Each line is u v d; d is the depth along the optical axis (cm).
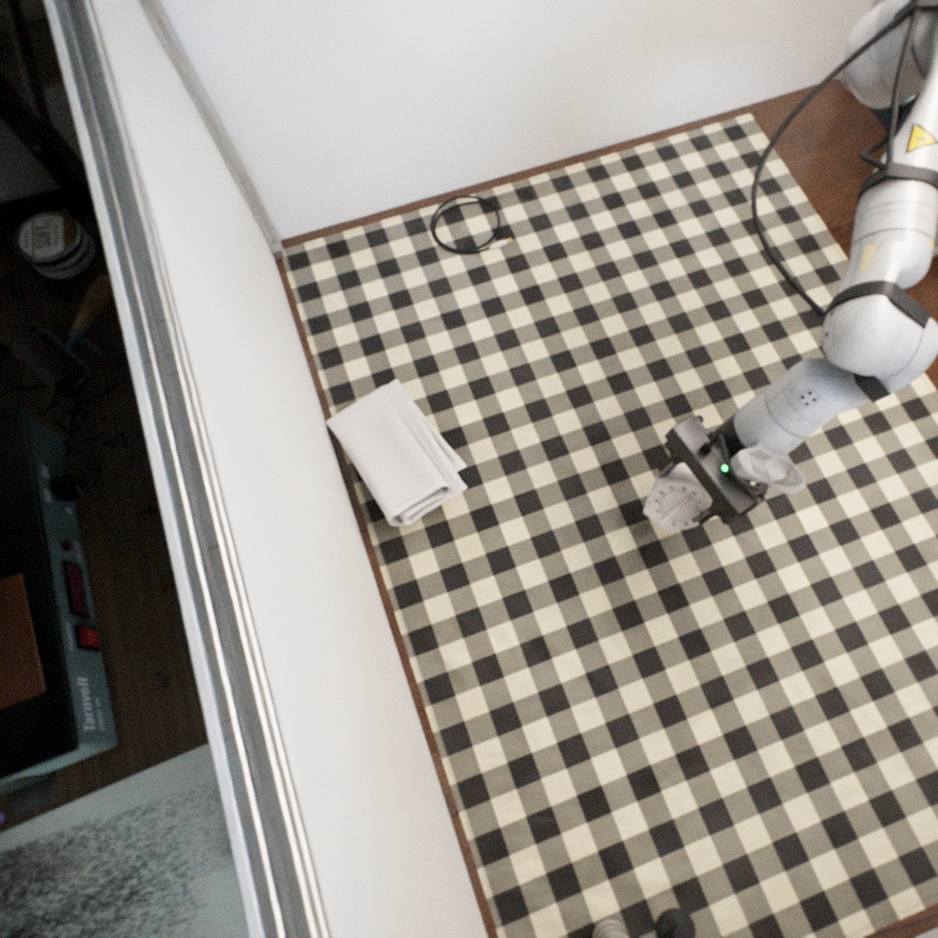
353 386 106.2
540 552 96.9
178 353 36.4
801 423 68.2
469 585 95.2
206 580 32.1
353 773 48.2
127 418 95.2
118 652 84.0
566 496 99.9
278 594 45.8
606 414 104.6
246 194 103.5
